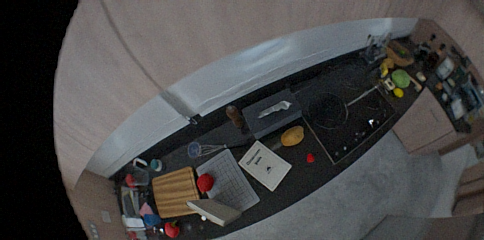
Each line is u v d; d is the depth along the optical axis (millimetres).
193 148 662
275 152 681
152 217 382
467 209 578
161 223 429
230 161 647
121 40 105
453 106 822
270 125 658
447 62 878
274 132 729
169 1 128
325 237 1114
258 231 1143
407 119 1372
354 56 1003
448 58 862
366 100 830
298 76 847
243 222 514
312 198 1332
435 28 925
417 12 527
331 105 805
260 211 545
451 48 835
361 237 1076
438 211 1025
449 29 635
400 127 1515
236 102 731
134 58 148
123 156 437
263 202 567
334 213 1245
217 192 570
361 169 1471
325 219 1218
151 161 550
